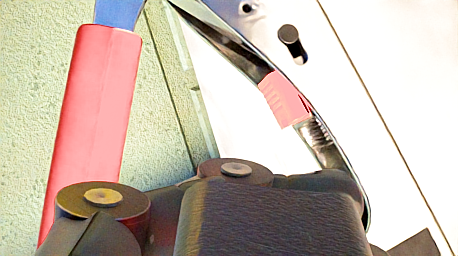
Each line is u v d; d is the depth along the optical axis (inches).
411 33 9.56
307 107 10.89
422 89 9.86
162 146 18.76
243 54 11.66
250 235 2.23
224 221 2.30
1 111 16.79
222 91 16.19
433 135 10.07
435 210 10.78
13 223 17.63
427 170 10.54
